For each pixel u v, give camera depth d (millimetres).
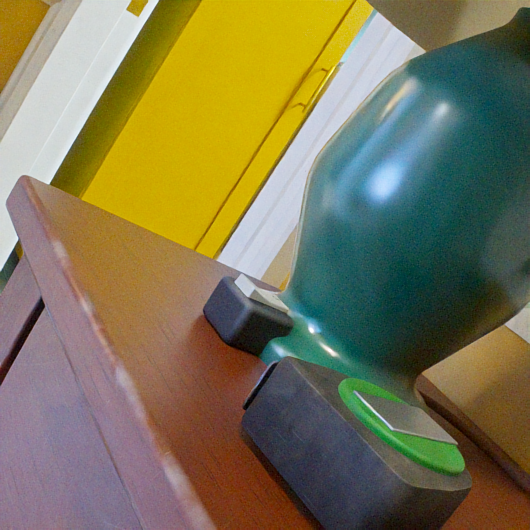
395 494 220
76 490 296
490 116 332
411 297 347
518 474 432
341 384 264
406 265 341
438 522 245
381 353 369
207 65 2152
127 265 379
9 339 397
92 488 288
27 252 368
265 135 2345
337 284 363
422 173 336
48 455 323
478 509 349
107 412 260
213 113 2232
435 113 340
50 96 1658
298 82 2309
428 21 483
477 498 364
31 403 353
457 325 357
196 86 2168
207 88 2186
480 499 365
